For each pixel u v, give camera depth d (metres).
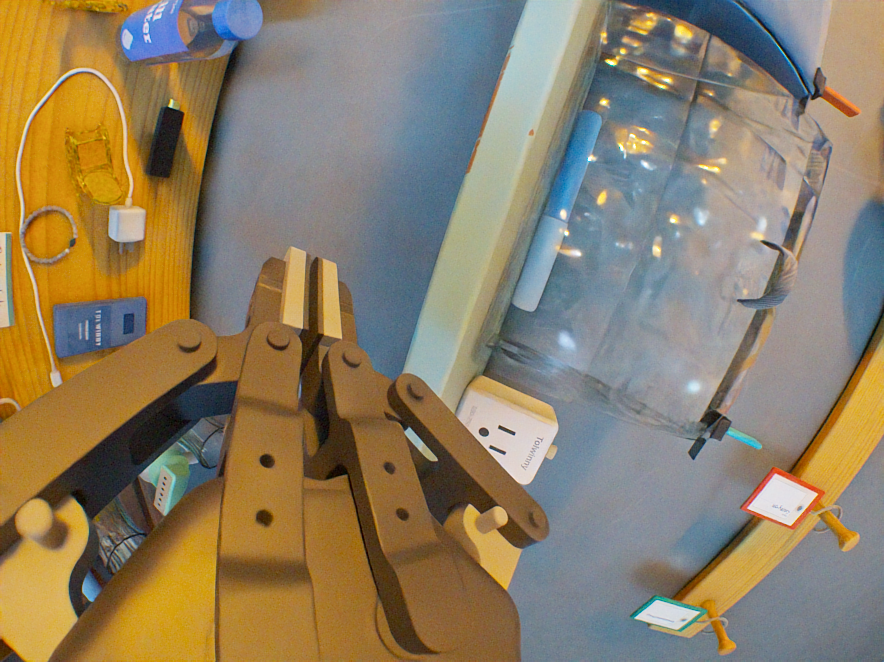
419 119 0.304
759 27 0.100
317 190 0.358
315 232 0.372
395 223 0.341
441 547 0.053
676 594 0.353
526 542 0.077
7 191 0.158
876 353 0.202
